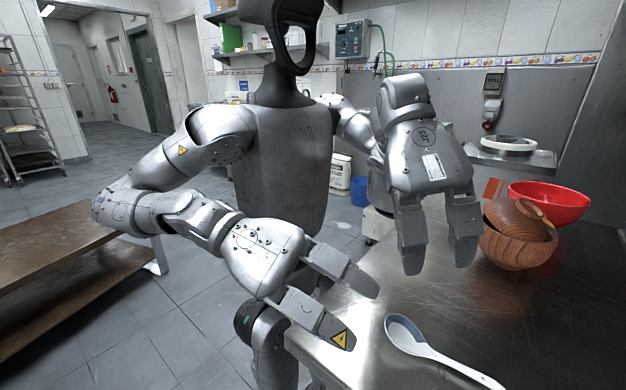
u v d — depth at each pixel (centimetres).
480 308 41.7
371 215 182.4
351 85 255.3
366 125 51.8
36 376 112.0
